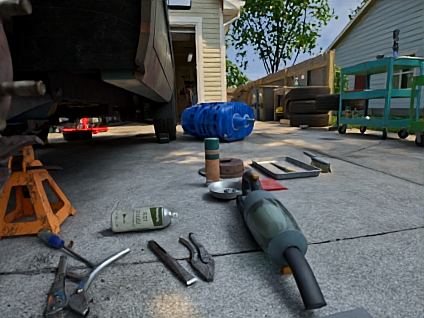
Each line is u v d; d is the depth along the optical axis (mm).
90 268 526
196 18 5004
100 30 551
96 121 4887
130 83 723
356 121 2761
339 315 351
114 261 545
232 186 1009
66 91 967
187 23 5013
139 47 560
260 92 6600
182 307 416
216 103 2509
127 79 635
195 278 476
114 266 536
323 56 5058
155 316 397
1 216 644
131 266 533
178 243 625
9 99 218
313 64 5469
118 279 489
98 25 546
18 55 542
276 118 6391
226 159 1381
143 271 515
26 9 186
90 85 1245
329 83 4809
